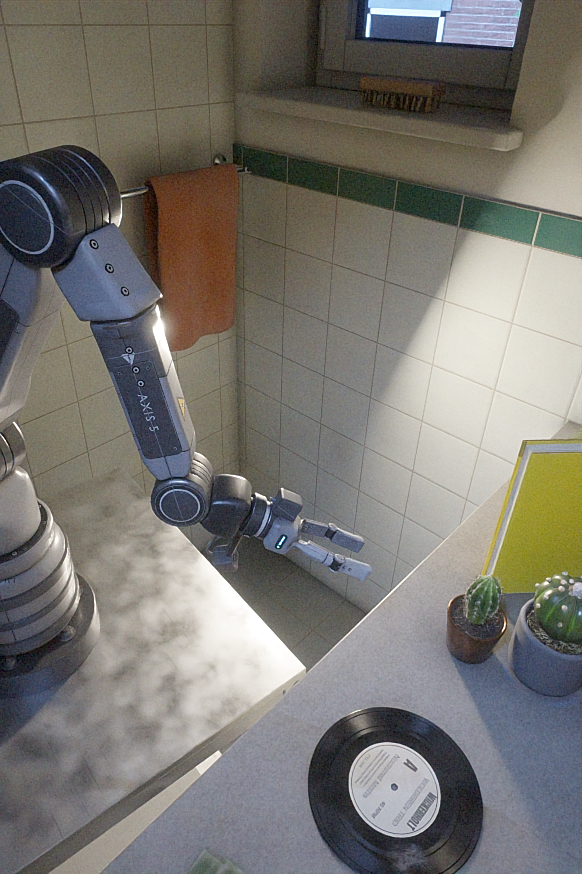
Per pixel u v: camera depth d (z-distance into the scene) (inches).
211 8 51.73
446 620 31.36
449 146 45.02
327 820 23.50
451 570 34.15
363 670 28.89
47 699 33.16
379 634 30.56
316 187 54.35
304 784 24.61
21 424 54.82
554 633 26.31
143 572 40.65
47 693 33.45
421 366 54.47
